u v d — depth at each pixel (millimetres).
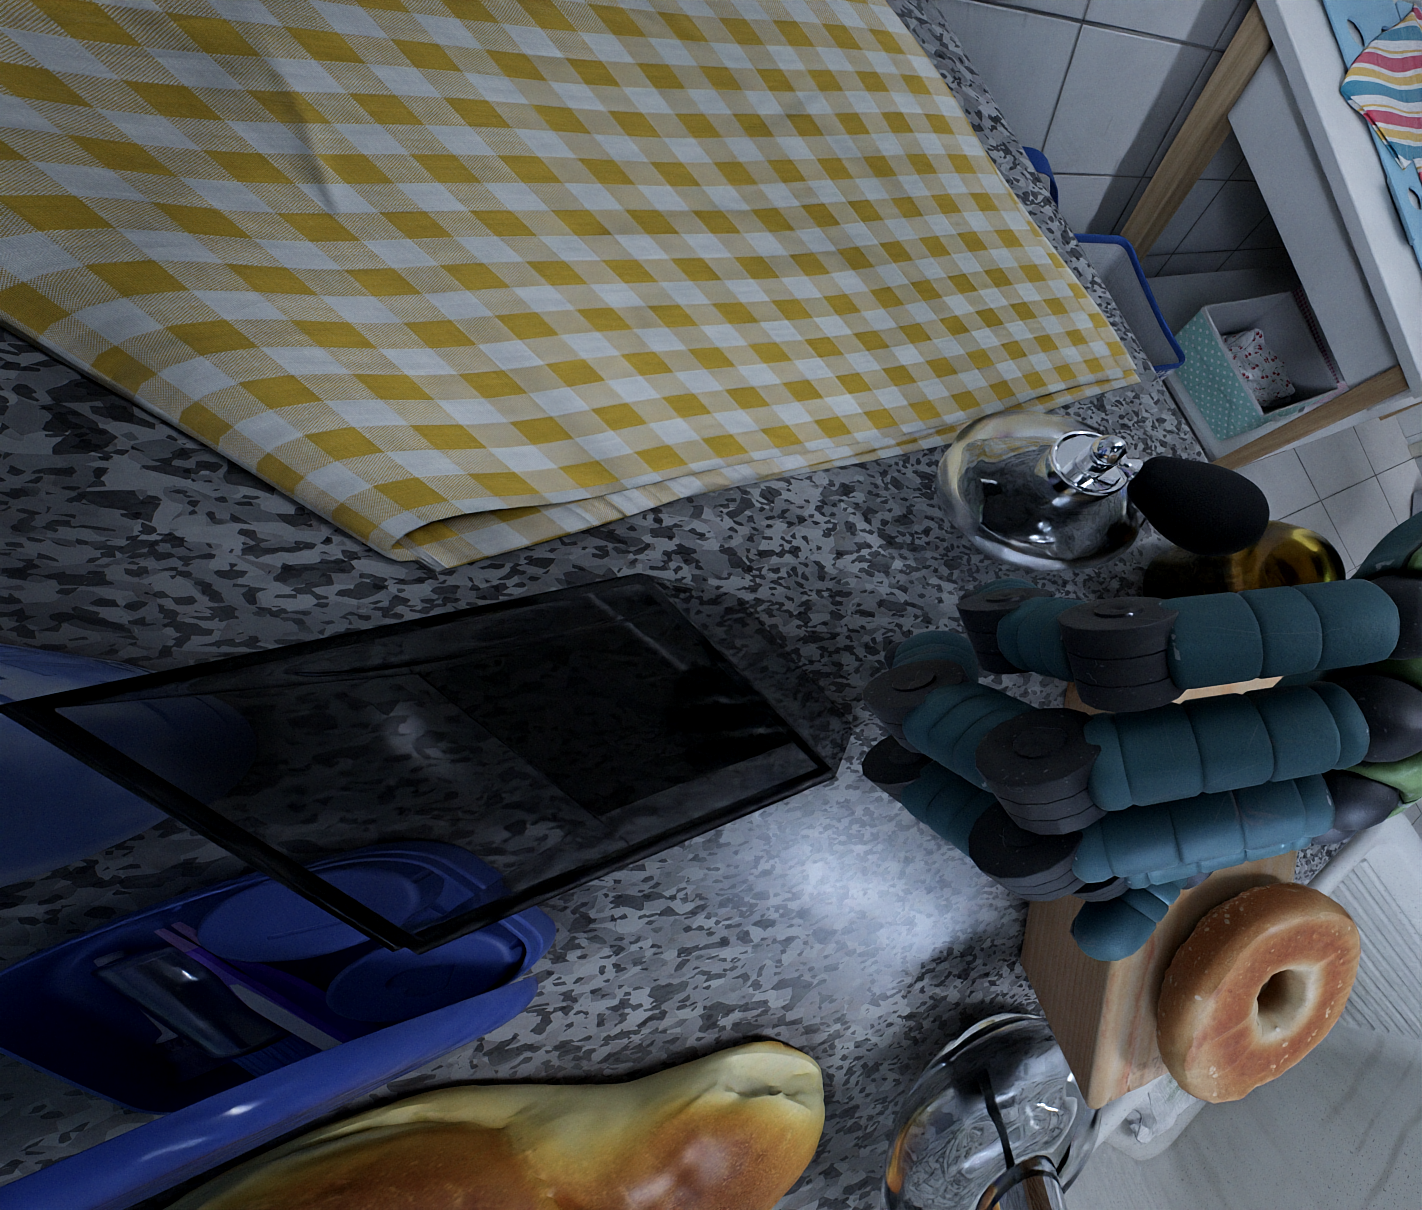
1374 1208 517
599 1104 147
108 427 113
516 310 142
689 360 162
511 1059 148
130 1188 80
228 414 113
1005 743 57
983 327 211
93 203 106
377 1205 116
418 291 133
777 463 175
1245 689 188
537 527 145
